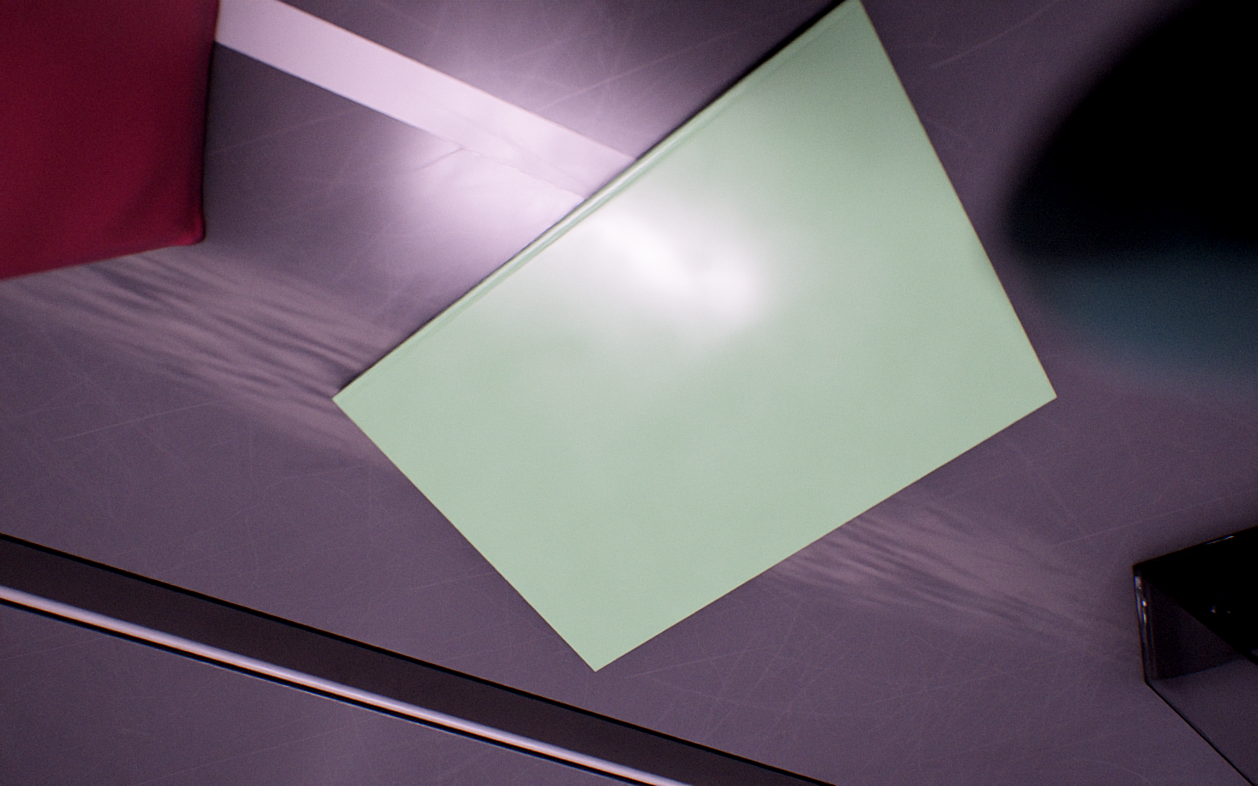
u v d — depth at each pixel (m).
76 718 0.299
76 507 0.259
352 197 0.219
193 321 0.233
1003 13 0.204
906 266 0.223
